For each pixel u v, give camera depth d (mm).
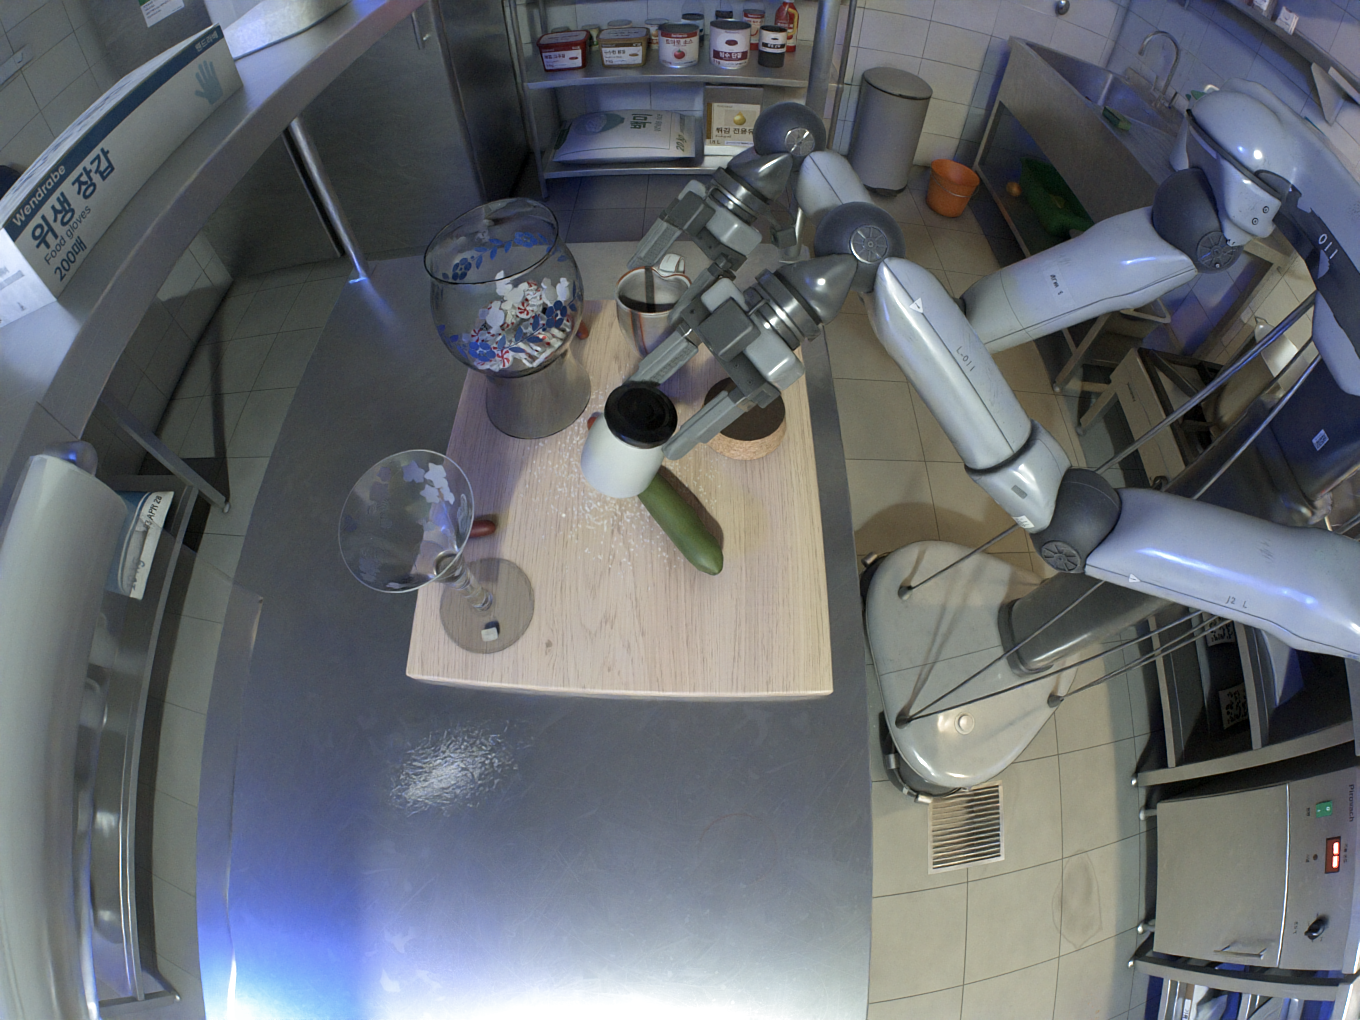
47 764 89
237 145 236
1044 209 1955
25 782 78
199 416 1802
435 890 447
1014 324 582
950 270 2110
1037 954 1008
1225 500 545
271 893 421
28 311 170
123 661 1149
